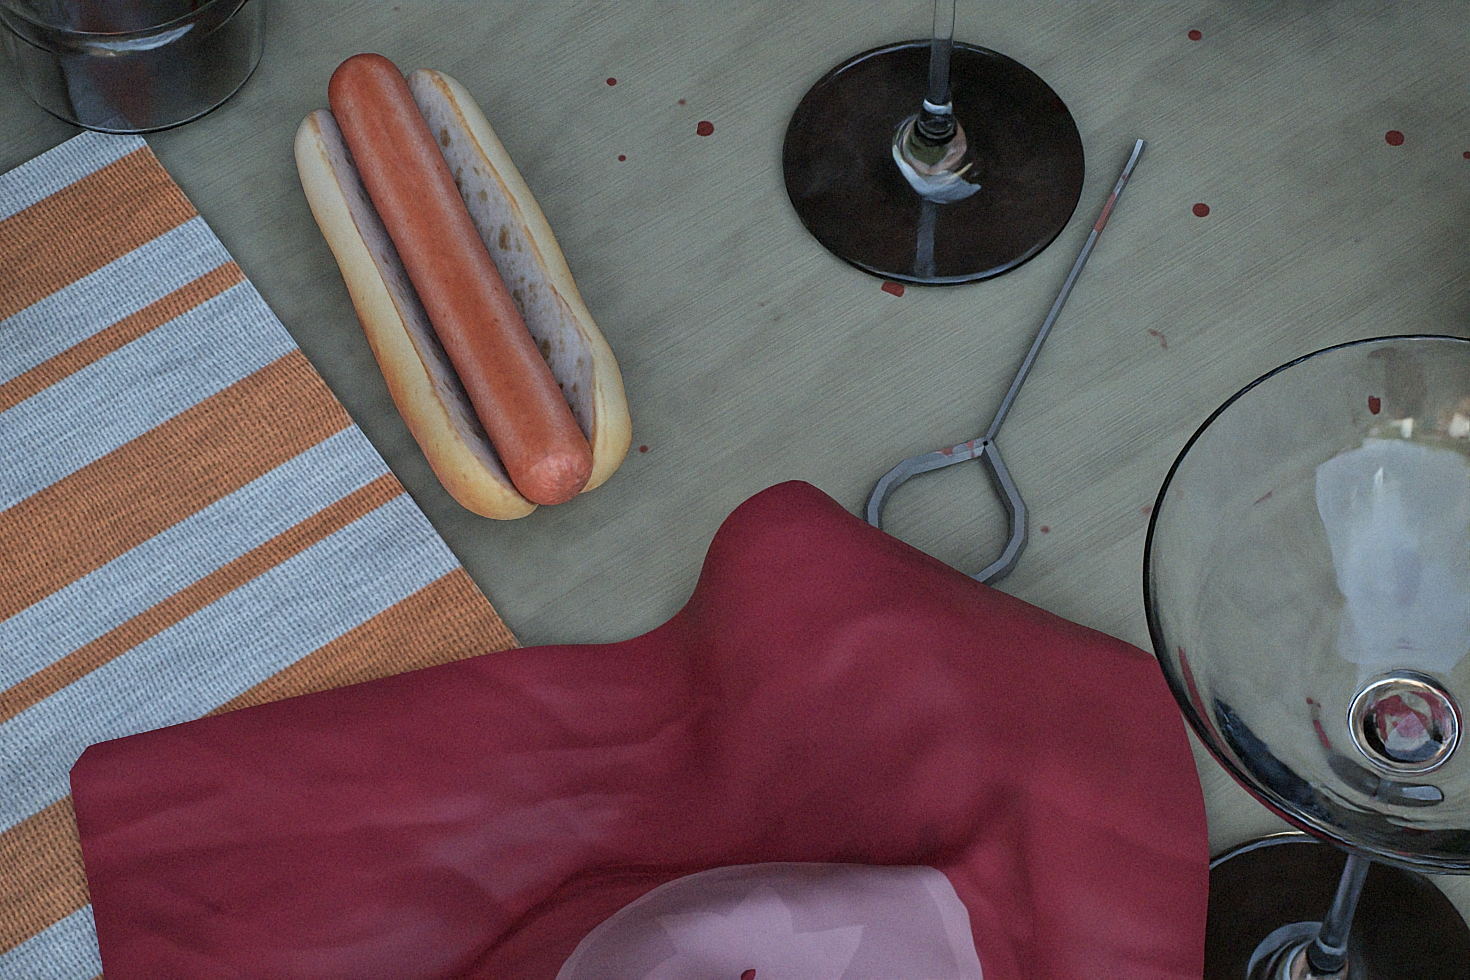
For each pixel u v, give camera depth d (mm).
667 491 850
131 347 865
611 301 876
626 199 891
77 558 837
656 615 833
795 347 870
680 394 863
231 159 898
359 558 836
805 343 870
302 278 880
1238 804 809
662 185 893
